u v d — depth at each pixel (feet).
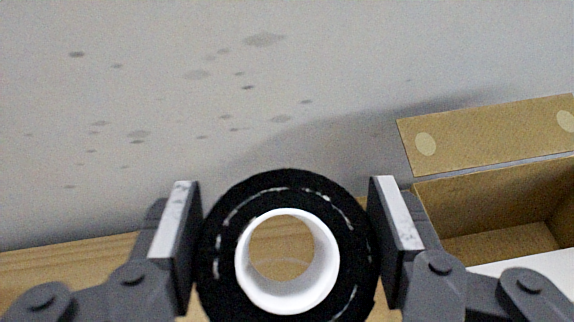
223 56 1.249
